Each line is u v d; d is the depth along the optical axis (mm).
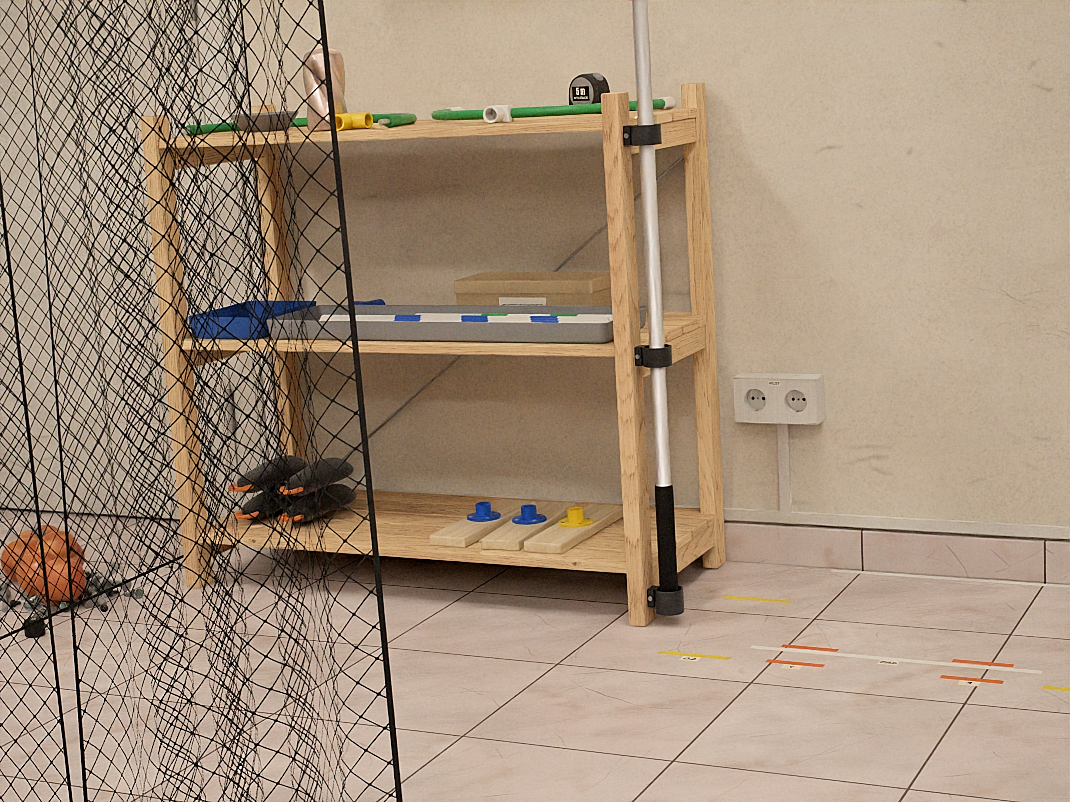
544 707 2608
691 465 3286
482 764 2414
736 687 2641
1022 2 2889
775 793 2263
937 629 2840
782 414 3146
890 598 3009
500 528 3137
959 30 2939
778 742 2426
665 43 3154
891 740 2409
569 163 3274
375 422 3555
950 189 2994
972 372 3037
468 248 3394
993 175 2960
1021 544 3045
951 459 3080
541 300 3171
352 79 3430
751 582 3144
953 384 3054
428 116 3377
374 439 3563
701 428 3193
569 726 2529
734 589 3110
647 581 2940
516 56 3278
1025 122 2923
